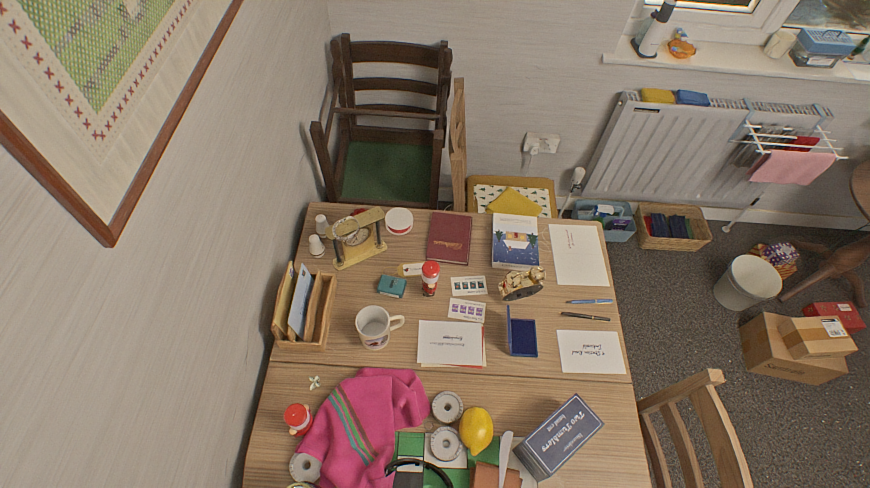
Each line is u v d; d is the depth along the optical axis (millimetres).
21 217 440
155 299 672
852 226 2388
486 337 1174
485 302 1229
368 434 1017
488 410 1073
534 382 1116
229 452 980
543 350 1162
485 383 1108
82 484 545
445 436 1018
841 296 2179
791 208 2314
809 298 2164
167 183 683
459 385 1102
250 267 1032
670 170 1982
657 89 1716
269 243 1146
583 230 1379
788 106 1746
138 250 625
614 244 2280
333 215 1363
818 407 1874
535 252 1283
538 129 1964
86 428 546
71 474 526
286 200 1259
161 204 672
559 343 1173
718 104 1723
